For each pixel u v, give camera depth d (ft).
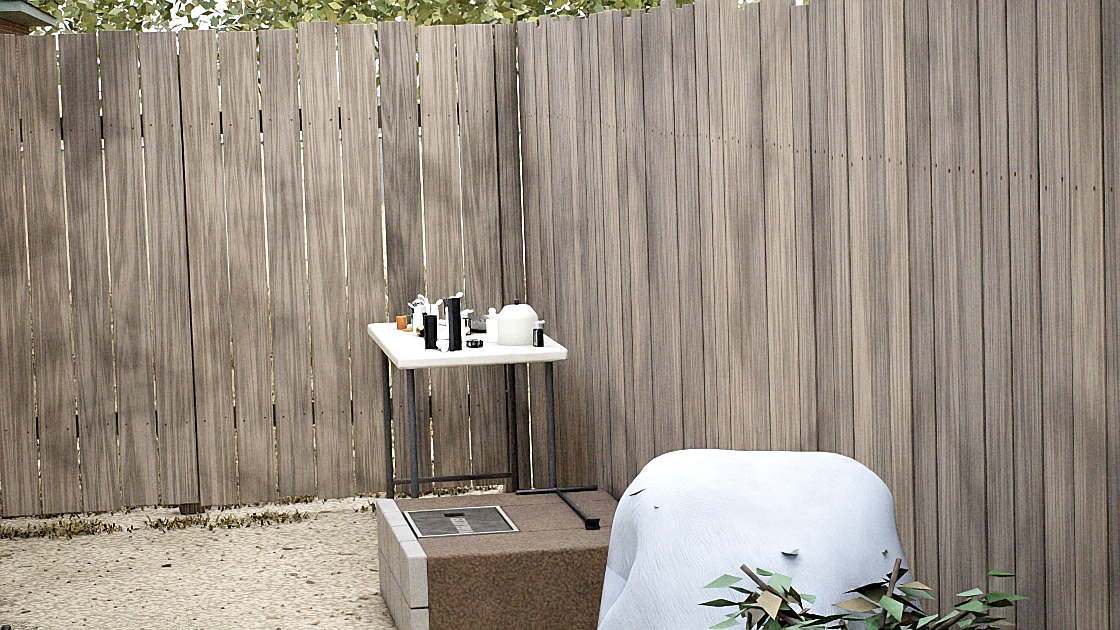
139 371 32.410
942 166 15.704
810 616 13.343
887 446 17.171
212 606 27.295
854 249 17.763
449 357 27.770
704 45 22.080
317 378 32.762
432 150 32.726
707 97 22.064
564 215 29.809
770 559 14.807
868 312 17.496
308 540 30.818
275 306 32.602
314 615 26.689
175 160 32.253
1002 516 14.904
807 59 18.718
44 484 32.373
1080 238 13.442
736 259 21.310
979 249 15.061
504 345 28.436
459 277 32.928
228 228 32.427
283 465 32.803
